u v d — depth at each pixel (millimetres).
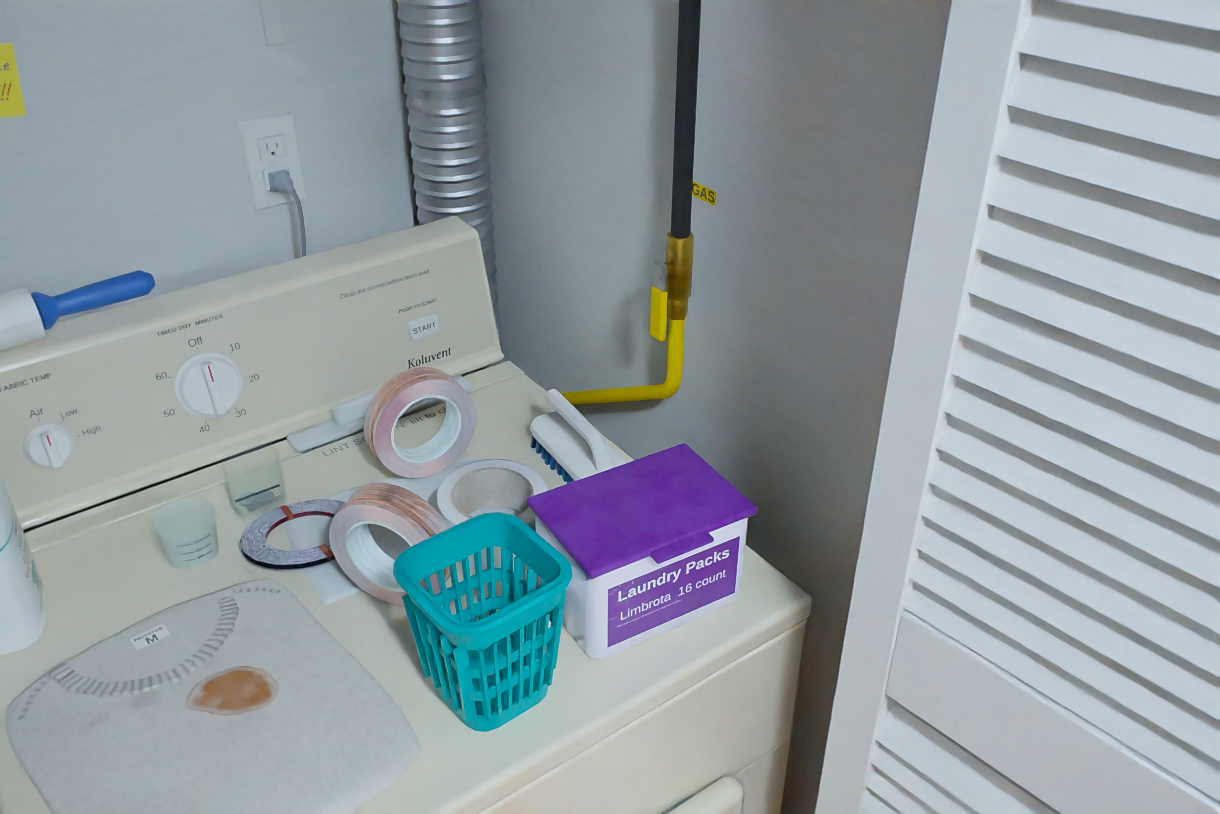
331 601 1036
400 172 1482
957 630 802
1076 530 699
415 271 1319
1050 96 603
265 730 884
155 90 1244
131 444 1170
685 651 984
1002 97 616
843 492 1115
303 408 1275
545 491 997
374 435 1139
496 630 836
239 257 1396
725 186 1110
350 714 898
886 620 846
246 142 1330
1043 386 677
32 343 1112
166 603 1034
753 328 1147
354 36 1358
